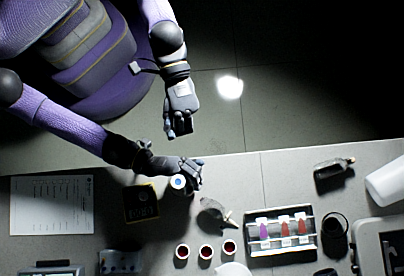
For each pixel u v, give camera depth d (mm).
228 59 2072
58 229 1150
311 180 1160
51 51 1484
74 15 1429
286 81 2060
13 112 1034
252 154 1167
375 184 1158
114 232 1150
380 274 1091
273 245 1140
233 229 1149
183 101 936
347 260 1139
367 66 2065
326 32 2082
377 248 1097
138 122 2046
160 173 1050
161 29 929
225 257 1142
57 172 1166
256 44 2078
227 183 1160
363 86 2056
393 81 2058
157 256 1143
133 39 1804
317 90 2056
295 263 1140
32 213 1154
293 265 1139
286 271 1138
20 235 1151
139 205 1128
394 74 2061
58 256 1145
